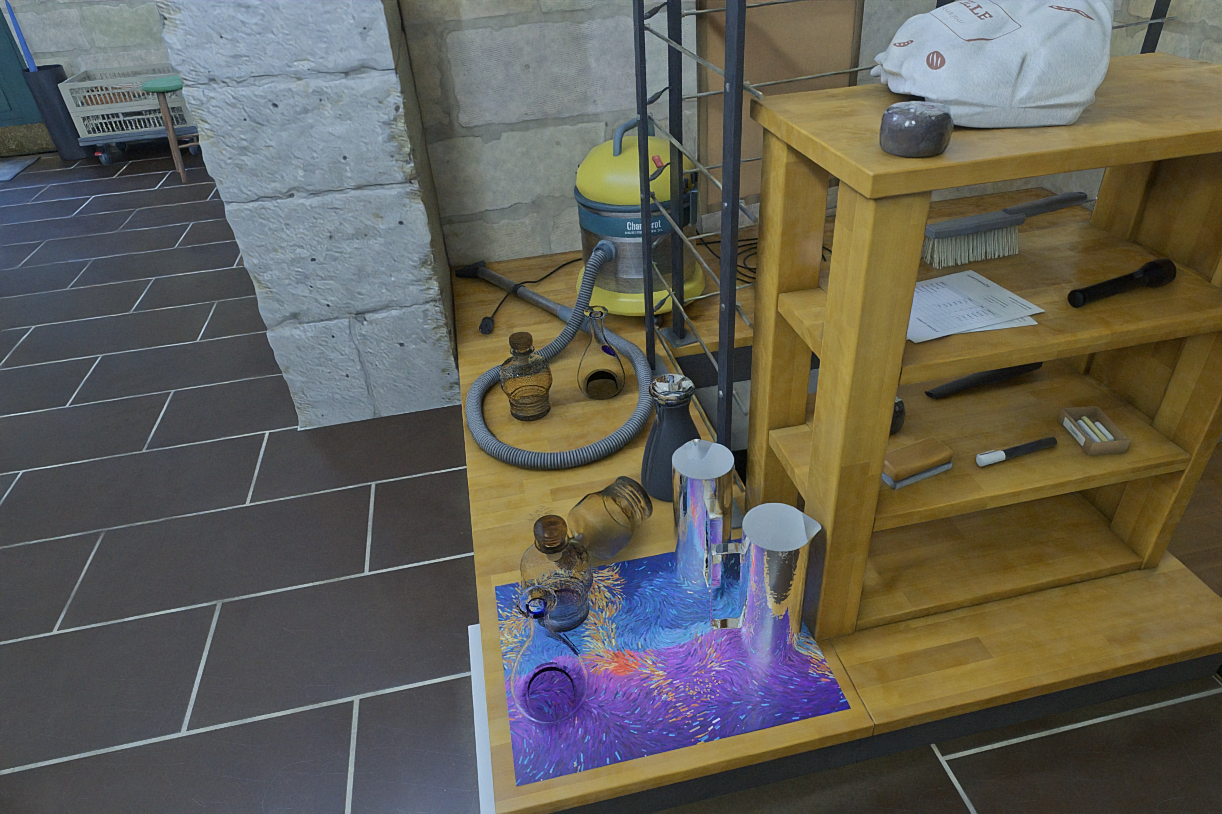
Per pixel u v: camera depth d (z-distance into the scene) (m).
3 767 1.291
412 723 1.316
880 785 1.183
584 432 1.744
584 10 2.222
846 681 1.176
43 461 2.010
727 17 1.024
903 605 1.259
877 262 0.873
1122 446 1.188
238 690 1.391
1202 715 1.247
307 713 1.344
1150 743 1.214
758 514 1.157
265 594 1.581
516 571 1.403
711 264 2.450
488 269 2.429
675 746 1.104
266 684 1.398
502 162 2.401
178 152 3.901
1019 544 1.355
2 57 4.333
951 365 0.982
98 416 2.175
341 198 1.768
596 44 2.275
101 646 1.493
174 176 4.074
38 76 4.208
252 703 1.367
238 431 2.073
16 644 1.509
